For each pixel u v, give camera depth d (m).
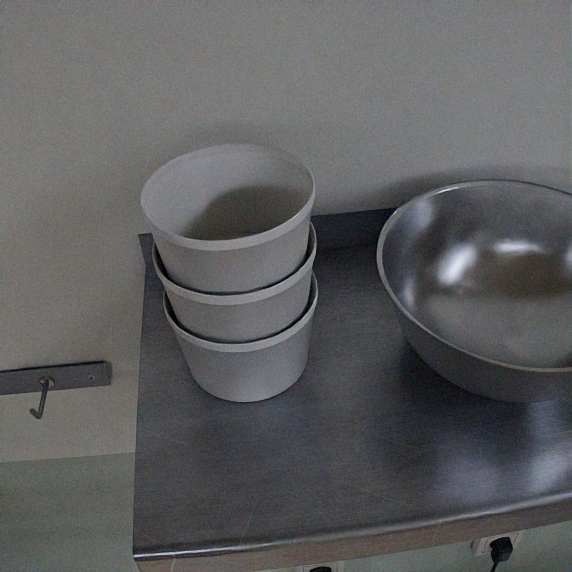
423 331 0.452
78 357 0.719
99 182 0.577
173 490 0.462
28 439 0.807
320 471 0.470
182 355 0.558
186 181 0.487
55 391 0.752
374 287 0.610
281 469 0.473
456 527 0.445
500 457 0.470
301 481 0.465
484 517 0.442
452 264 0.590
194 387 0.532
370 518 0.440
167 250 0.428
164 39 0.498
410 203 0.549
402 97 0.555
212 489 0.462
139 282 0.658
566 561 1.288
